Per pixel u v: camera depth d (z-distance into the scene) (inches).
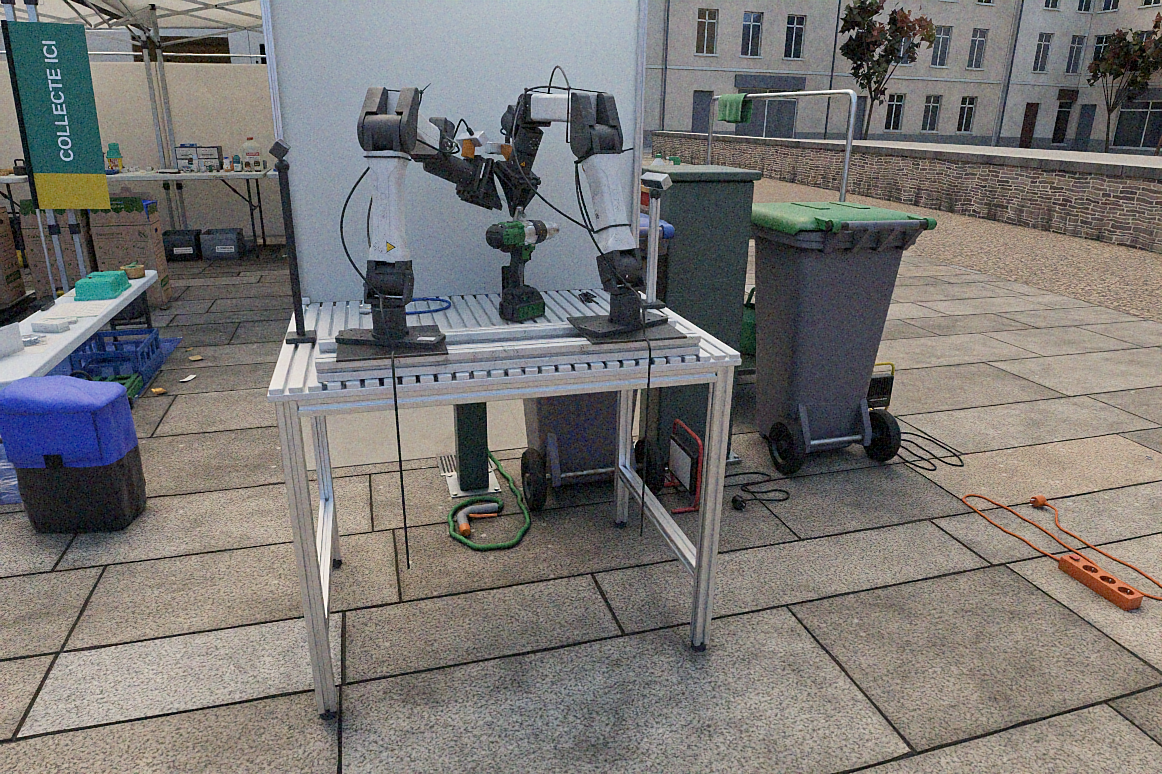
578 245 79.82
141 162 270.32
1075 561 82.38
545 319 70.65
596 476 99.42
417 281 76.45
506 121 68.29
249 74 270.15
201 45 354.13
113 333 146.80
